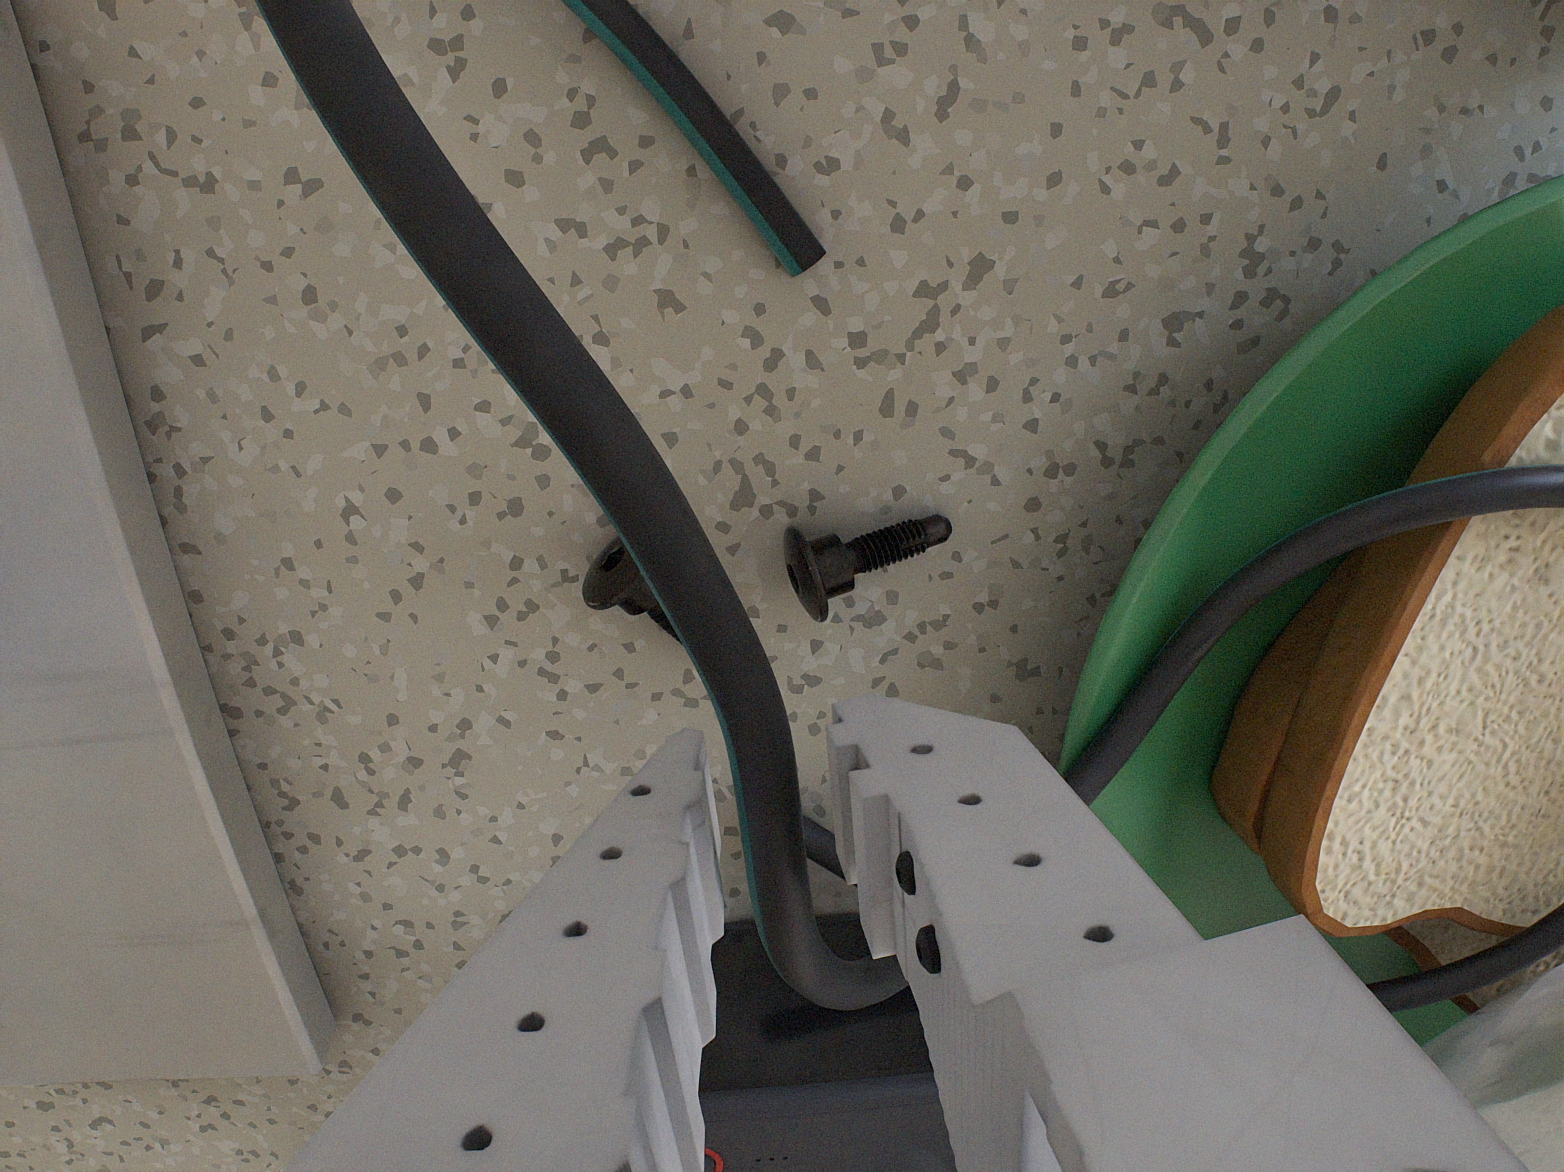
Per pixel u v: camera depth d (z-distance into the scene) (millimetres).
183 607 160
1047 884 76
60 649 149
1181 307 155
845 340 153
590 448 74
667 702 177
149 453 151
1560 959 196
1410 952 193
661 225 144
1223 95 141
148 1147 218
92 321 138
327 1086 212
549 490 160
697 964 87
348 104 65
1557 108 145
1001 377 158
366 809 182
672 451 159
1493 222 131
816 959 108
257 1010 183
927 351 155
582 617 169
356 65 65
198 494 155
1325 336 136
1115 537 171
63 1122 213
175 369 146
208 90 130
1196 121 143
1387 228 151
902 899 91
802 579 156
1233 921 196
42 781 158
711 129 134
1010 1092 56
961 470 164
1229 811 176
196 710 161
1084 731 161
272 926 180
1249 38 138
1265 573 145
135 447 148
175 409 149
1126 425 162
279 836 183
